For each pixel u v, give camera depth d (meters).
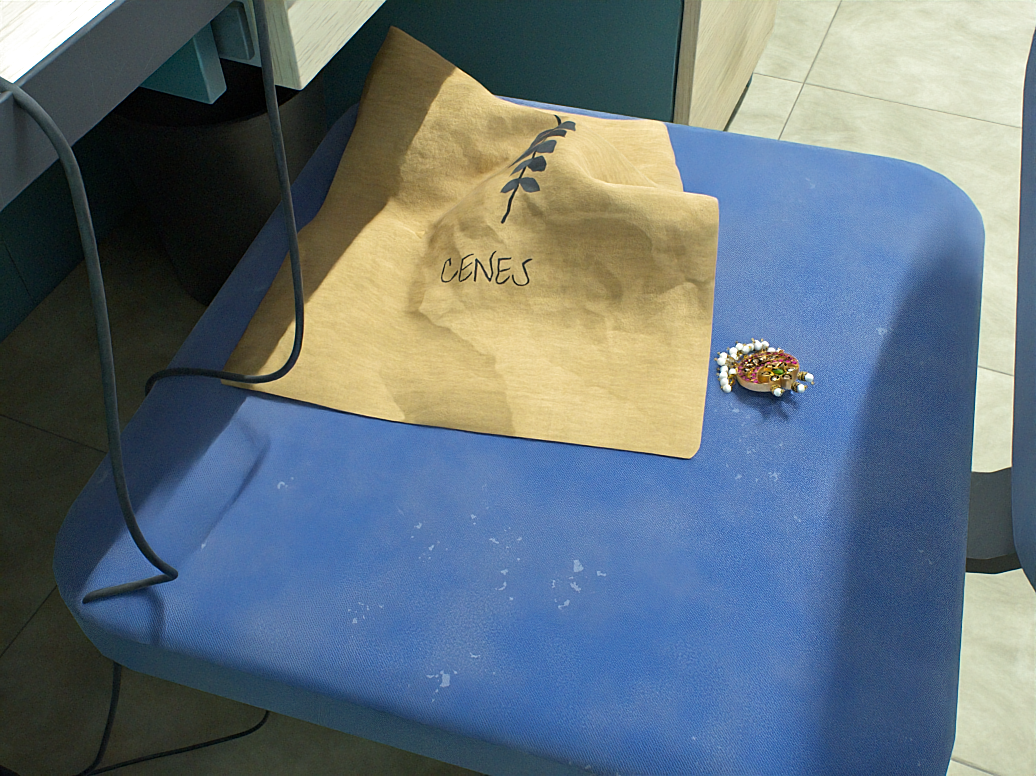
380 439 0.573
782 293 0.634
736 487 0.547
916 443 0.566
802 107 1.557
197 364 0.616
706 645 0.494
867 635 0.496
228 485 0.559
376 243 0.650
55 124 0.318
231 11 0.445
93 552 0.539
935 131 1.512
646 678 0.485
